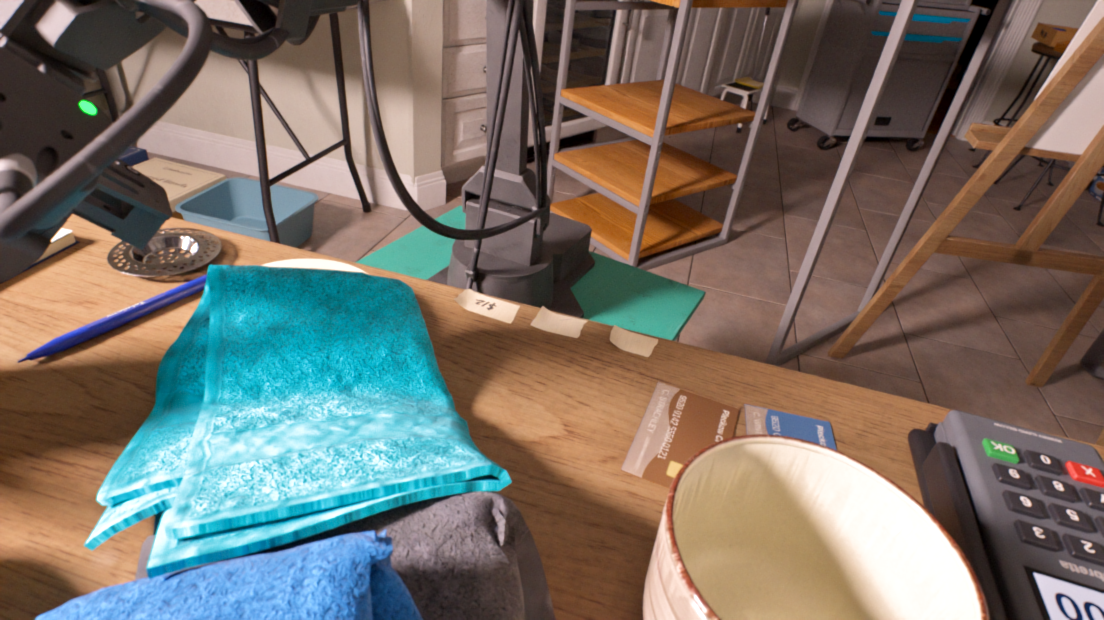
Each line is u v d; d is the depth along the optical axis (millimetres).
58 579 265
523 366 416
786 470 276
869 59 3181
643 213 1919
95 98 2360
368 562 206
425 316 451
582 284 879
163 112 186
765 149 3313
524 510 320
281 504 240
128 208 311
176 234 491
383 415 318
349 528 247
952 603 225
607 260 945
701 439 375
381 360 364
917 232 2599
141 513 261
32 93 213
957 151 3672
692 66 3260
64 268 453
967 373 1785
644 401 399
